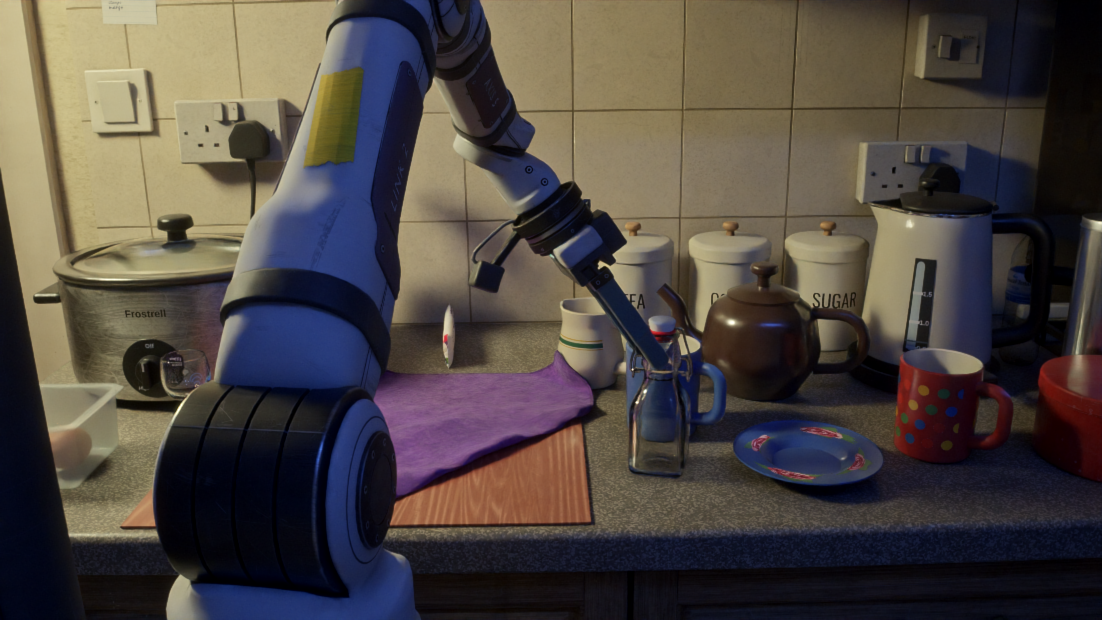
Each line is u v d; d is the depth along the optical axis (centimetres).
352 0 47.2
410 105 46.5
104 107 125.2
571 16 123.6
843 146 128.9
